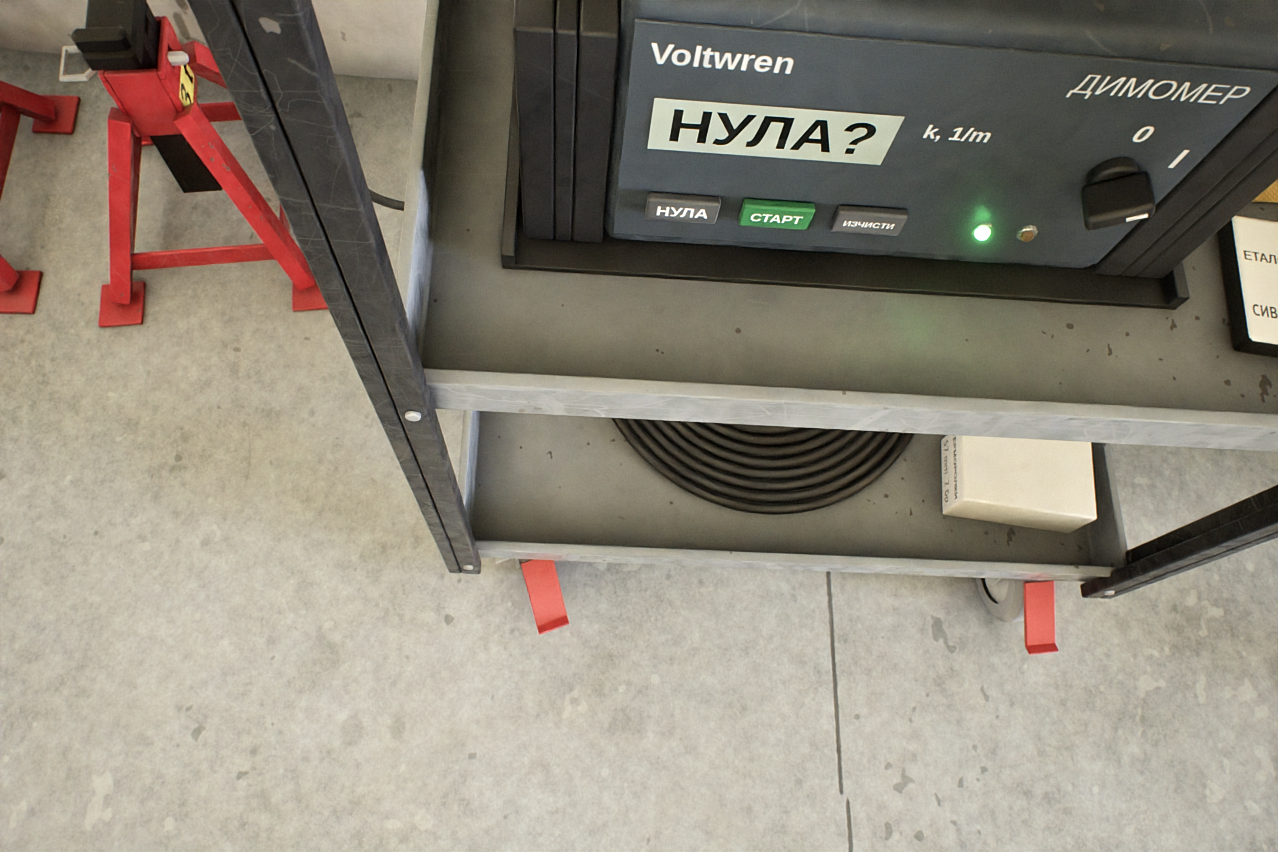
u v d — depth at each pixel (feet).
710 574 2.925
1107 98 1.260
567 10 1.191
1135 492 3.138
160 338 3.033
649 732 2.754
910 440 2.667
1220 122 1.300
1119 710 2.891
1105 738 2.859
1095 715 2.879
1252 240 1.718
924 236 1.572
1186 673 2.947
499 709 2.740
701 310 1.636
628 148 1.376
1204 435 1.579
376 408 1.436
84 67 3.348
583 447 2.595
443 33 1.716
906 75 1.228
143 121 2.653
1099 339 1.683
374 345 1.237
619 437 2.613
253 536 2.847
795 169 1.414
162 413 2.951
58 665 2.680
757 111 1.295
